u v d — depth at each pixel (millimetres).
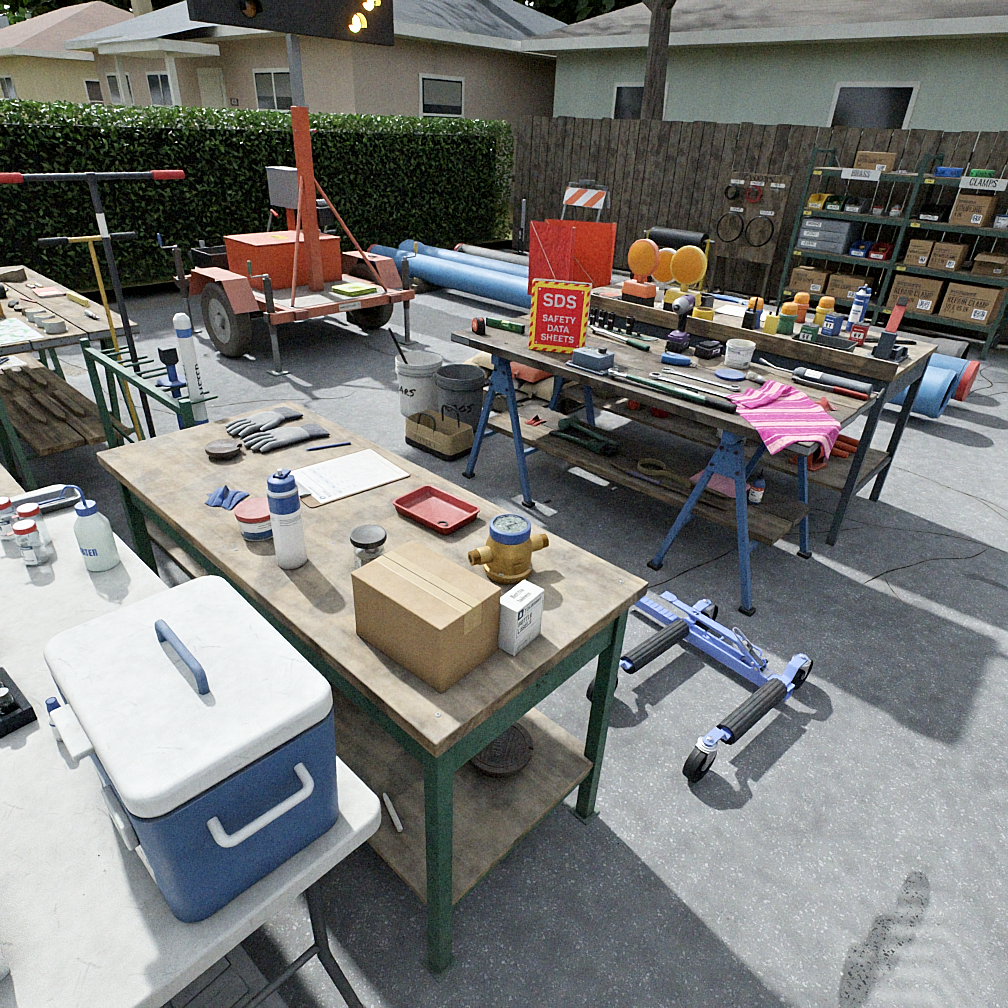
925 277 6253
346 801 1070
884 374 2800
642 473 3137
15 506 1787
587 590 1480
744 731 2079
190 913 884
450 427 4035
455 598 1195
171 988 849
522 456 3354
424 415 4102
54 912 906
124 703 870
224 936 890
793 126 7063
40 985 831
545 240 4029
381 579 1236
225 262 5980
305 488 1821
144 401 2770
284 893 948
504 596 1271
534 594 1280
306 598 1418
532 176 9522
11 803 1044
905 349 2983
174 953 868
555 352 3083
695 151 7845
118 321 3175
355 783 1099
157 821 774
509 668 1260
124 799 762
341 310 5158
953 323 6144
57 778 1086
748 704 2142
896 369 2763
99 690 888
